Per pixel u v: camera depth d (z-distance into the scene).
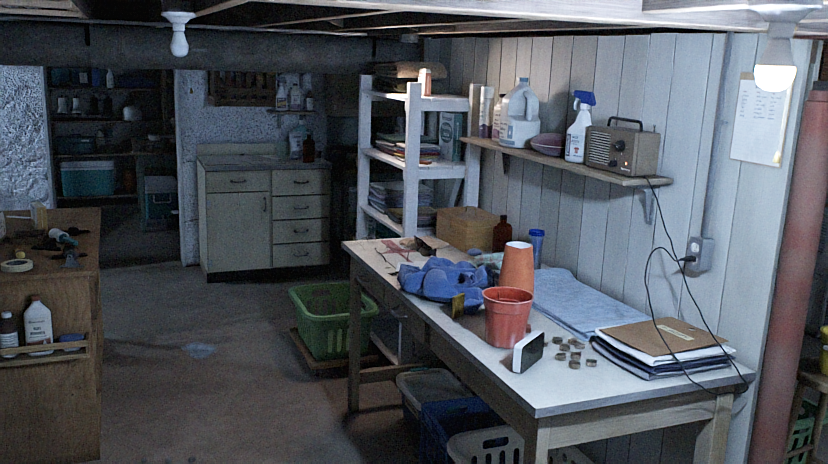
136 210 7.892
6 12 2.556
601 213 2.852
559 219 3.128
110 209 7.892
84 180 7.883
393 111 6.013
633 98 2.641
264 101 5.473
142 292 5.288
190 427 3.439
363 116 4.248
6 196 5.336
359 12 2.122
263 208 5.493
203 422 3.490
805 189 1.987
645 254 2.624
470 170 3.733
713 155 2.263
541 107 3.214
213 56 4.199
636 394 2.023
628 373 2.139
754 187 2.158
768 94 2.088
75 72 7.749
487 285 2.716
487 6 1.464
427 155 3.890
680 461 2.512
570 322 2.473
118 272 5.729
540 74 3.208
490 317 2.278
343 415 3.609
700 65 2.331
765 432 2.154
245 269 5.547
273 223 5.548
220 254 5.449
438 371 3.648
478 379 2.298
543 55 3.178
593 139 2.620
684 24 1.657
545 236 3.239
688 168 2.404
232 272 5.596
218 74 5.291
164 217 7.483
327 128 6.097
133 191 8.201
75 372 3.024
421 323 2.669
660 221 2.542
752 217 2.171
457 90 3.993
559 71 3.070
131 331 4.562
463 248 3.399
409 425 3.536
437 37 4.248
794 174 2.017
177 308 4.993
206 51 4.167
